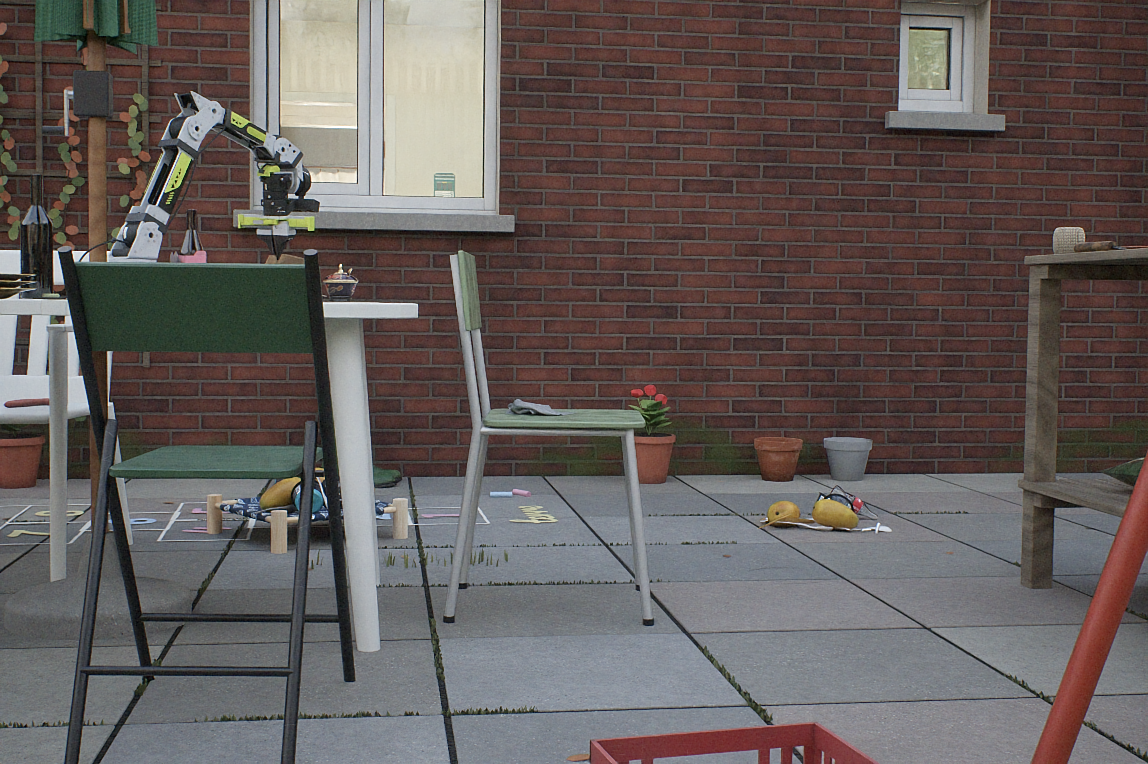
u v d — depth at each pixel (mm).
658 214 5776
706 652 2856
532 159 5690
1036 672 2748
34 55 5397
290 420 5610
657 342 5804
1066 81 5995
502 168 5675
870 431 5956
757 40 5795
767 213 5841
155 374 5526
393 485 5361
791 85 5826
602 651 2871
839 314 5909
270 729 2324
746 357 5862
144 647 2574
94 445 3075
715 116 5787
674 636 3008
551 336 5740
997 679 2695
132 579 2489
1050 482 3554
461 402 5703
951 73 6087
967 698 2568
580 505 4939
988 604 3371
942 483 5679
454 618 3124
